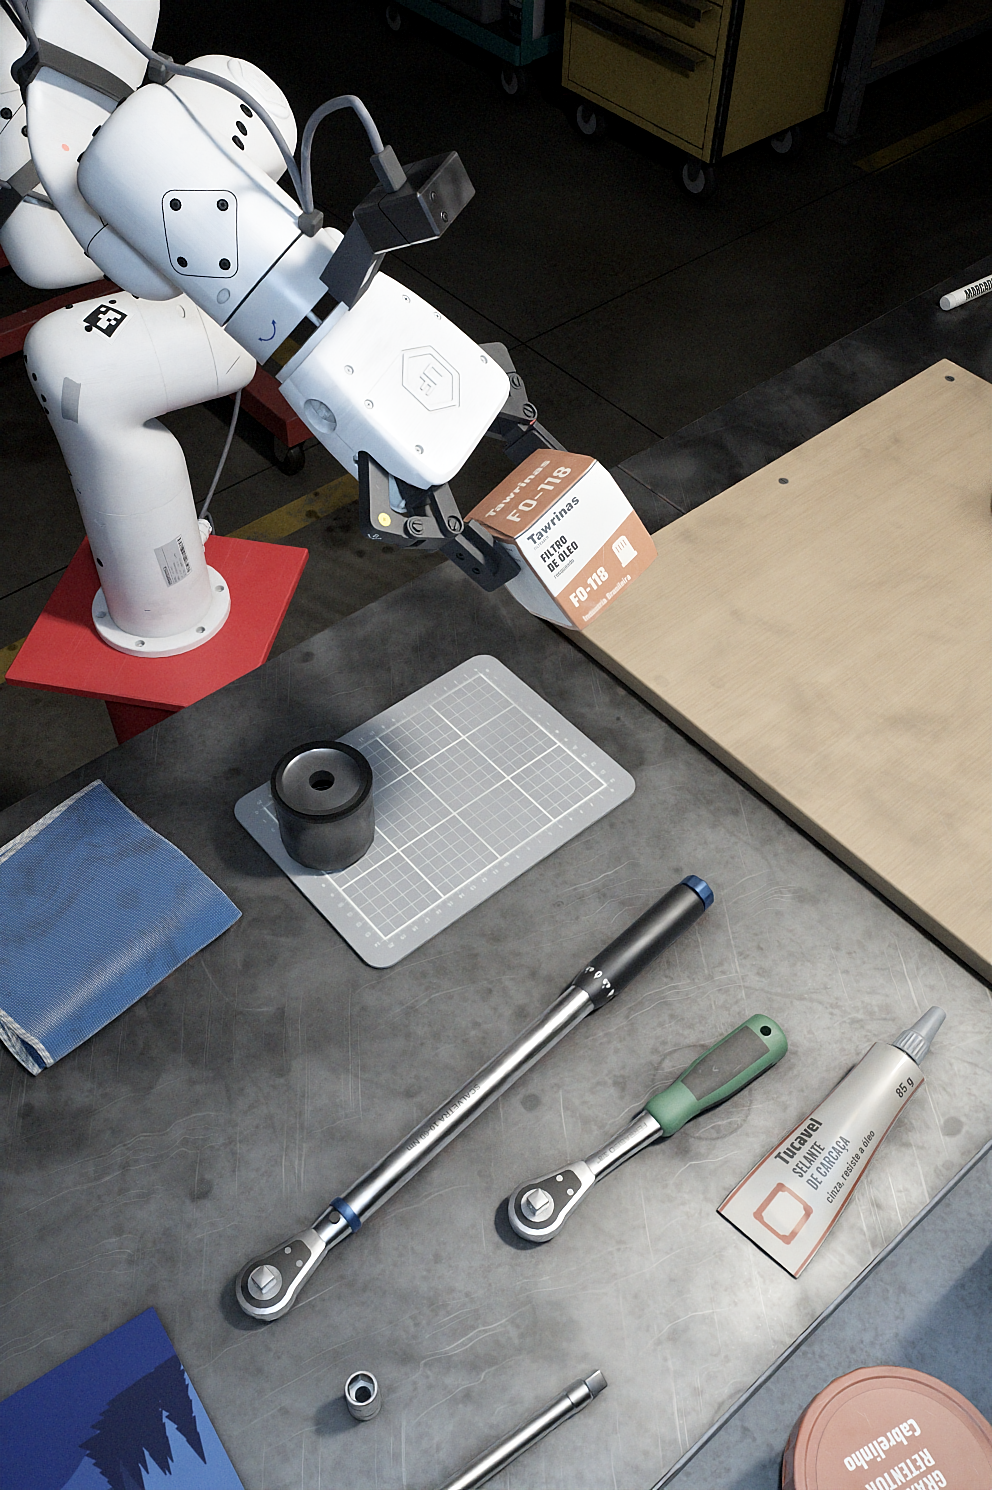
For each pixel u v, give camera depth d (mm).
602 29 3111
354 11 3879
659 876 921
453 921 892
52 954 867
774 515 1136
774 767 961
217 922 882
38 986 850
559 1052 835
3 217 983
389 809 949
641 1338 728
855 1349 508
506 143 3393
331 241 705
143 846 922
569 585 740
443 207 628
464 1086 799
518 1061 809
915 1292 522
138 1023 843
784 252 3086
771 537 1118
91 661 1208
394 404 707
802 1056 837
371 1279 746
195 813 948
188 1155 789
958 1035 848
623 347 2835
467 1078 823
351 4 3909
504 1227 765
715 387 2750
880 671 1023
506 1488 681
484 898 903
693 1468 482
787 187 3276
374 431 702
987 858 913
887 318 1359
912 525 1131
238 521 2462
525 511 733
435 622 1073
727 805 961
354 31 3794
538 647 1057
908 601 1072
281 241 683
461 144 3385
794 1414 494
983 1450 440
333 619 2306
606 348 2831
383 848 928
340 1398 706
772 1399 497
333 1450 691
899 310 1369
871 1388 451
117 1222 763
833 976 873
